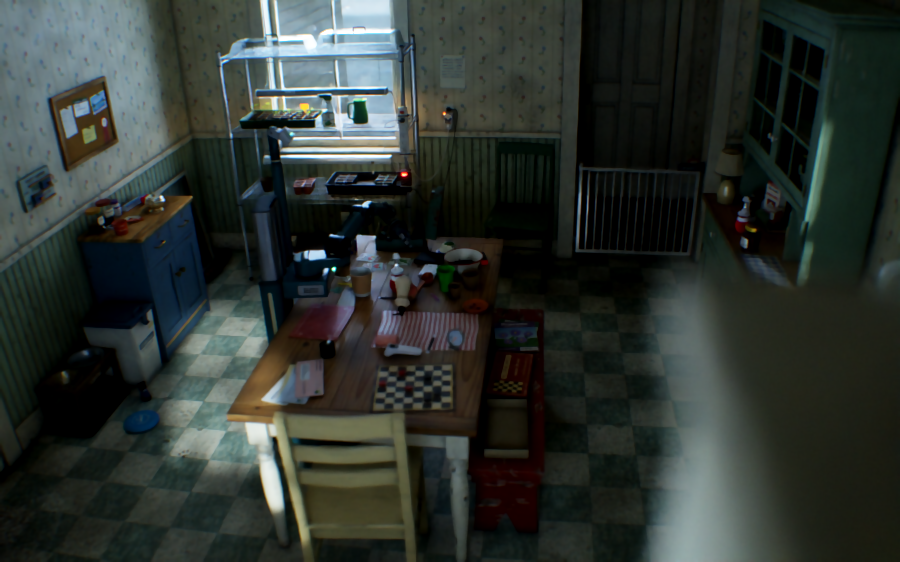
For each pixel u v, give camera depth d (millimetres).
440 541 2991
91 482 3317
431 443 2602
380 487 2636
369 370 2788
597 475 3320
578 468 3367
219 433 3650
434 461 3442
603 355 4214
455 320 3106
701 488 262
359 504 2559
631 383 3957
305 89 4699
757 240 3332
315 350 2923
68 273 3870
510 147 4980
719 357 221
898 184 2706
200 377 4104
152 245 4020
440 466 3409
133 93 4452
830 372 210
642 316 4598
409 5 4678
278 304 3181
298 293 3168
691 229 5196
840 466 174
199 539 3006
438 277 3313
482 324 3073
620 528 3020
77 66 3851
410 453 2802
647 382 3960
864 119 2705
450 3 4642
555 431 3615
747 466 178
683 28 5699
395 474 2342
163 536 3018
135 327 3873
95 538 2999
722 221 3722
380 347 2930
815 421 190
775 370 212
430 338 2979
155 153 4775
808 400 198
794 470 173
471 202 5266
